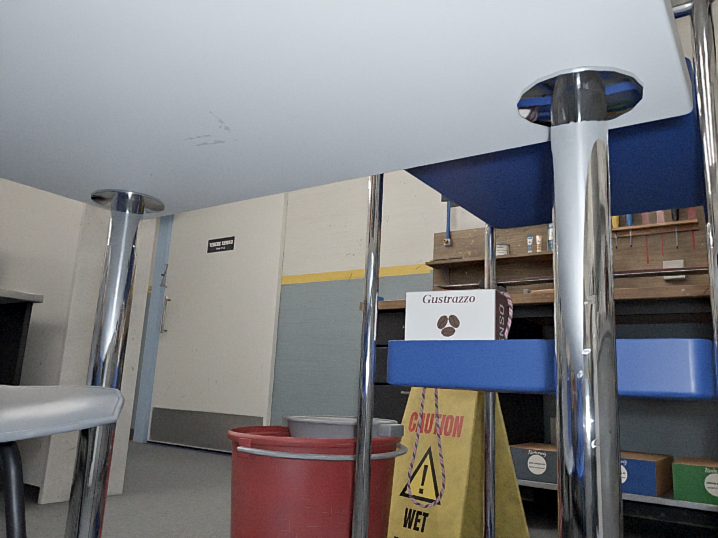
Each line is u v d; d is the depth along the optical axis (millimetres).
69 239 2554
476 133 515
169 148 583
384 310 2752
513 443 2554
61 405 570
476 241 3322
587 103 423
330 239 4060
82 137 567
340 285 3932
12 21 385
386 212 3836
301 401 3924
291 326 4104
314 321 3997
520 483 2301
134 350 2667
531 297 2330
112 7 366
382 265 3772
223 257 4577
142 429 4664
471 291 806
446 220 3441
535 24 361
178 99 481
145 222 2767
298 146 562
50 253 2623
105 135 559
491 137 522
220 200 741
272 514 919
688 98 440
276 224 4320
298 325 4070
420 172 900
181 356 4626
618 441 381
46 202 2737
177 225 4984
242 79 444
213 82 451
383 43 389
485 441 1122
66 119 529
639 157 805
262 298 4253
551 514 2592
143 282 2733
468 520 1571
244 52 408
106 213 2604
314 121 508
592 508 367
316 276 4065
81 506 665
